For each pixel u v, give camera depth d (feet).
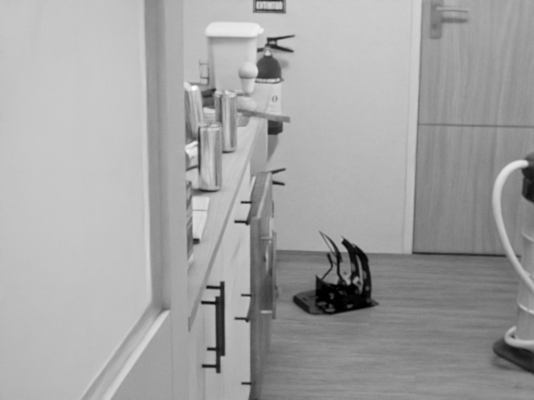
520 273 12.652
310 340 14.019
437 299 15.183
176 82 6.095
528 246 13.139
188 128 10.582
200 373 8.249
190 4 15.982
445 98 16.050
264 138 13.310
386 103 16.141
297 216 16.719
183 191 6.369
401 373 13.198
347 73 16.069
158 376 6.093
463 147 16.224
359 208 16.606
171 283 6.237
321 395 12.706
